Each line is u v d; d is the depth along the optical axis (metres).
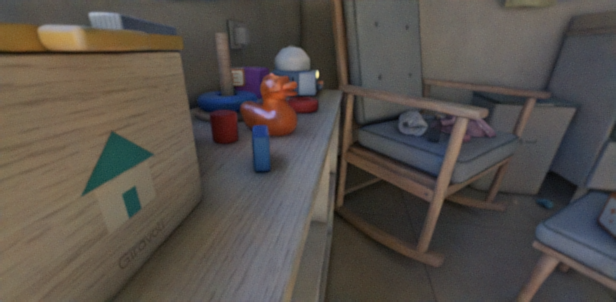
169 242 0.180
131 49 0.120
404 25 1.197
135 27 0.214
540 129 1.340
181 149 0.192
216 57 0.678
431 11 1.543
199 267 0.161
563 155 1.422
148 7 0.445
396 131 1.056
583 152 1.304
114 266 0.137
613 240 0.638
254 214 0.212
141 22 0.226
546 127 1.331
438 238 1.128
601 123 1.223
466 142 0.944
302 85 0.695
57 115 0.105
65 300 0.113
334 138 0.902
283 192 0.245
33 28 0.095
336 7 1.054
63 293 0.112
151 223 0.164
